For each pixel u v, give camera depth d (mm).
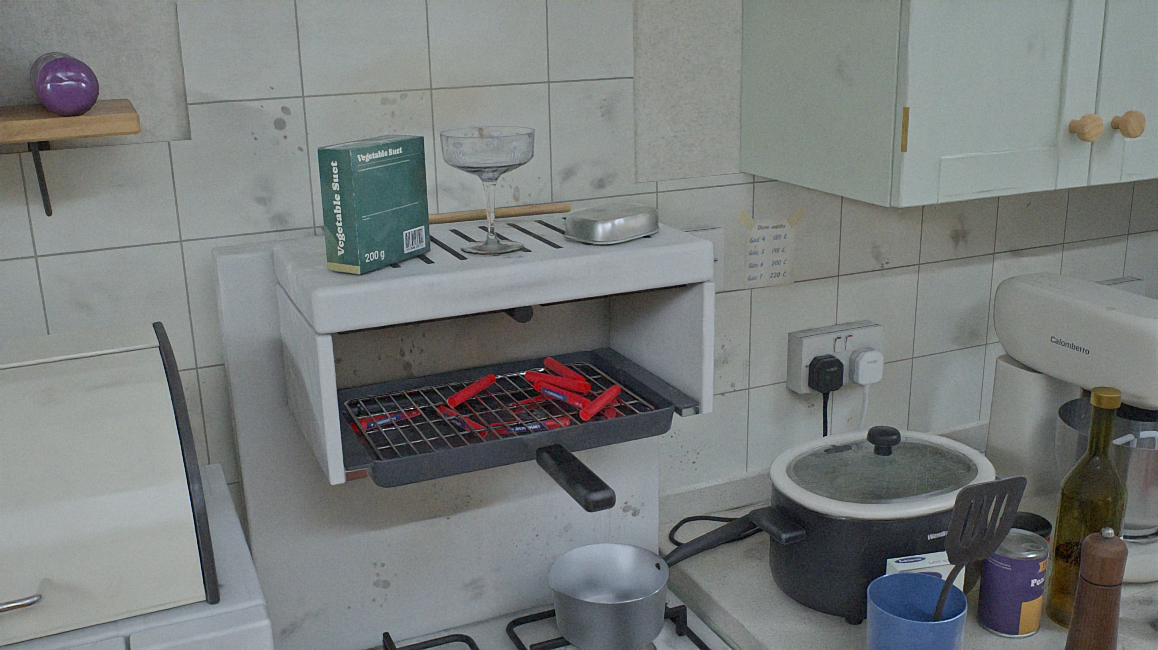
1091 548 1194
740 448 1663
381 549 1369
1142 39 1343
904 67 1206
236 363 1237
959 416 1833
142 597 895
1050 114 1312
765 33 1440
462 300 1069
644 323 1322
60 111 1005
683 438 1615
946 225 1715
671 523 1628
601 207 1225
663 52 1453
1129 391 1399
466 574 1428
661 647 1391
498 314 1352
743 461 1672
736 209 1551
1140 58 1349
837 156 1336
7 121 987
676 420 1602
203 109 1232
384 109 1315
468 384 1329
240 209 1277
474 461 1123
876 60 1245
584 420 1252
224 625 892
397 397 1311
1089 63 1307
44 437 896
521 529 1444
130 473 902
